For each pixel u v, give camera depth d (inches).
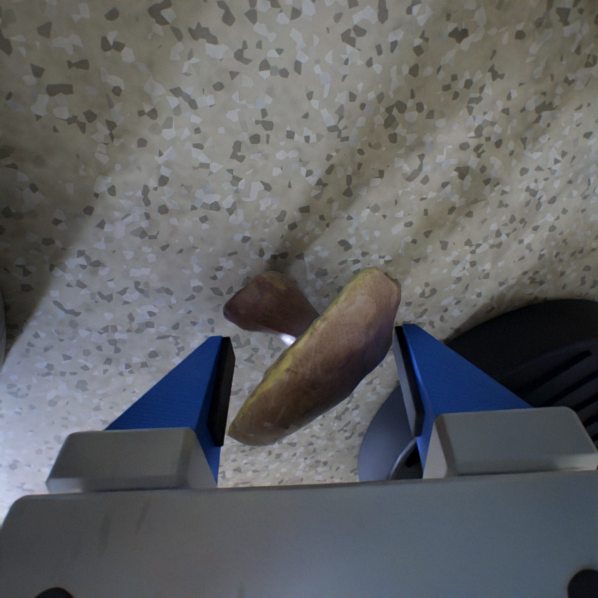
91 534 2.34
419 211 4.77
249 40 3.54
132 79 3.49
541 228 5.29
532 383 6.23
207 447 3.70
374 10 3.63
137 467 3.02
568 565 2.05
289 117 3.93
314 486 2.49
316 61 3.73
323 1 3.51
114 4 3.21
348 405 6.19
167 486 2.95
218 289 4.71
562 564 2.06
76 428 5.28
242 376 5.44
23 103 3.40
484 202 4.90
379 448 6.14
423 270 5.21
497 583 2.02
